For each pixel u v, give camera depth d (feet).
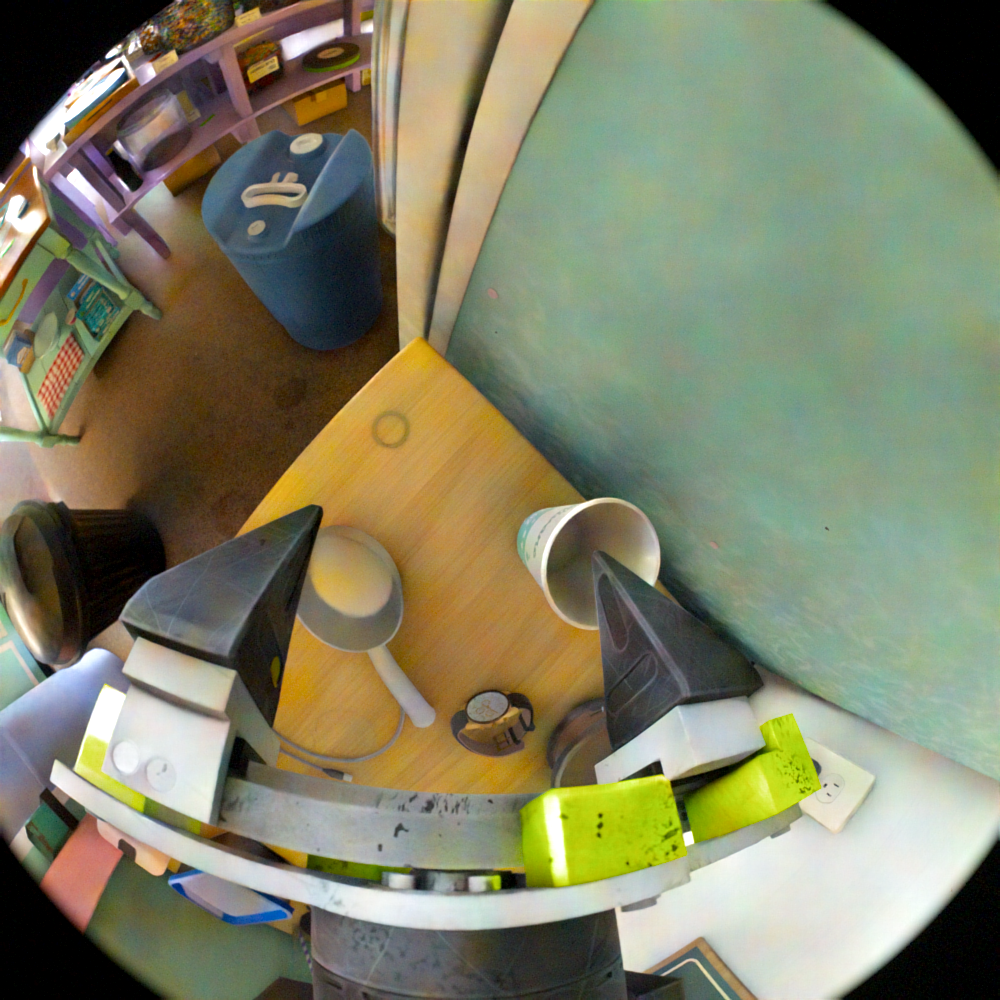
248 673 0.181
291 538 0.277
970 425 0.174
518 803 0.202
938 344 0.169
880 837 0.459
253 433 3.513
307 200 1.575
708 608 1.386
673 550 1.212
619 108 0.237
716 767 0.211
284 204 1.604
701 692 0.219
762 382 0.431
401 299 1.180
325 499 1.017
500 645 1.160
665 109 0.208
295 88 2.038
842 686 0.828
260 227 1.577
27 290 0.946
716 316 0.409
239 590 0.204
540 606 1.181
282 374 3.542
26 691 1.823
